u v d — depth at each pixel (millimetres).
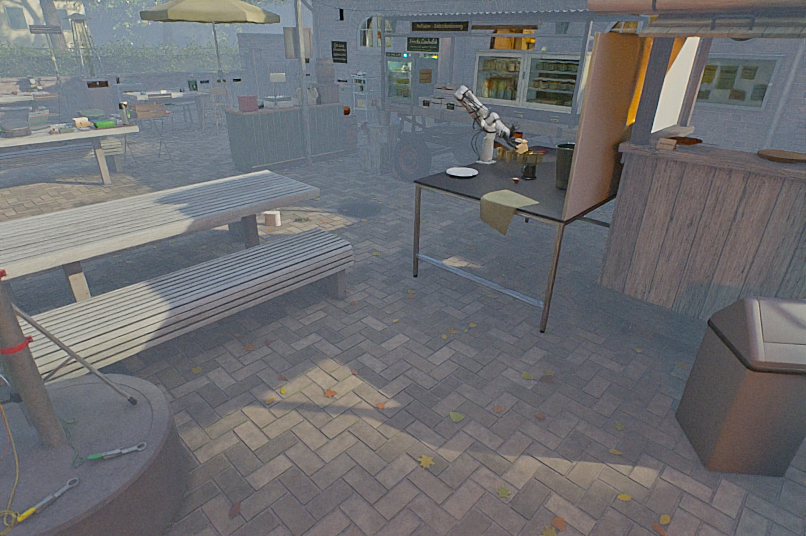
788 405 1971
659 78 2574
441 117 5698
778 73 5376
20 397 1712
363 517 1957
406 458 2233
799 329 1912
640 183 2812
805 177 2236
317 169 7048
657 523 1949
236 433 2357
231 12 8615
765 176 2384
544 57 4765
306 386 2686
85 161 7292
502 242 4622
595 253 4409
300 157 7208
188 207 3155
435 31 5367
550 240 4682
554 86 4837
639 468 2198
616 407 2563
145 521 1758
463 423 2441
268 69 13618
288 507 1992
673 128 3289
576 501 2039
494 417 2482
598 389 2691
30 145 5479
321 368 2831
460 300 3586
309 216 5208
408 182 6486
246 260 3141
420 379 2750
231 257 3172
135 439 1833
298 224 4983
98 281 3779
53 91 10501
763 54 5342
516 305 3533
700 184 2595
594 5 2328
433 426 2419
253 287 2912
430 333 3180
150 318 2518
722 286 2678
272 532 1895
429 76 6038
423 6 8425
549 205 3063
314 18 10399
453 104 5568
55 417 1763
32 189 5967
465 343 3083
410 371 2814
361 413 2497
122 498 1640
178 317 2611
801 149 5362
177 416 2458
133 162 7283
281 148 6917
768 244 2463
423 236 4731
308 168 7099
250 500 2021
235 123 6578
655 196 2775
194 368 2804
